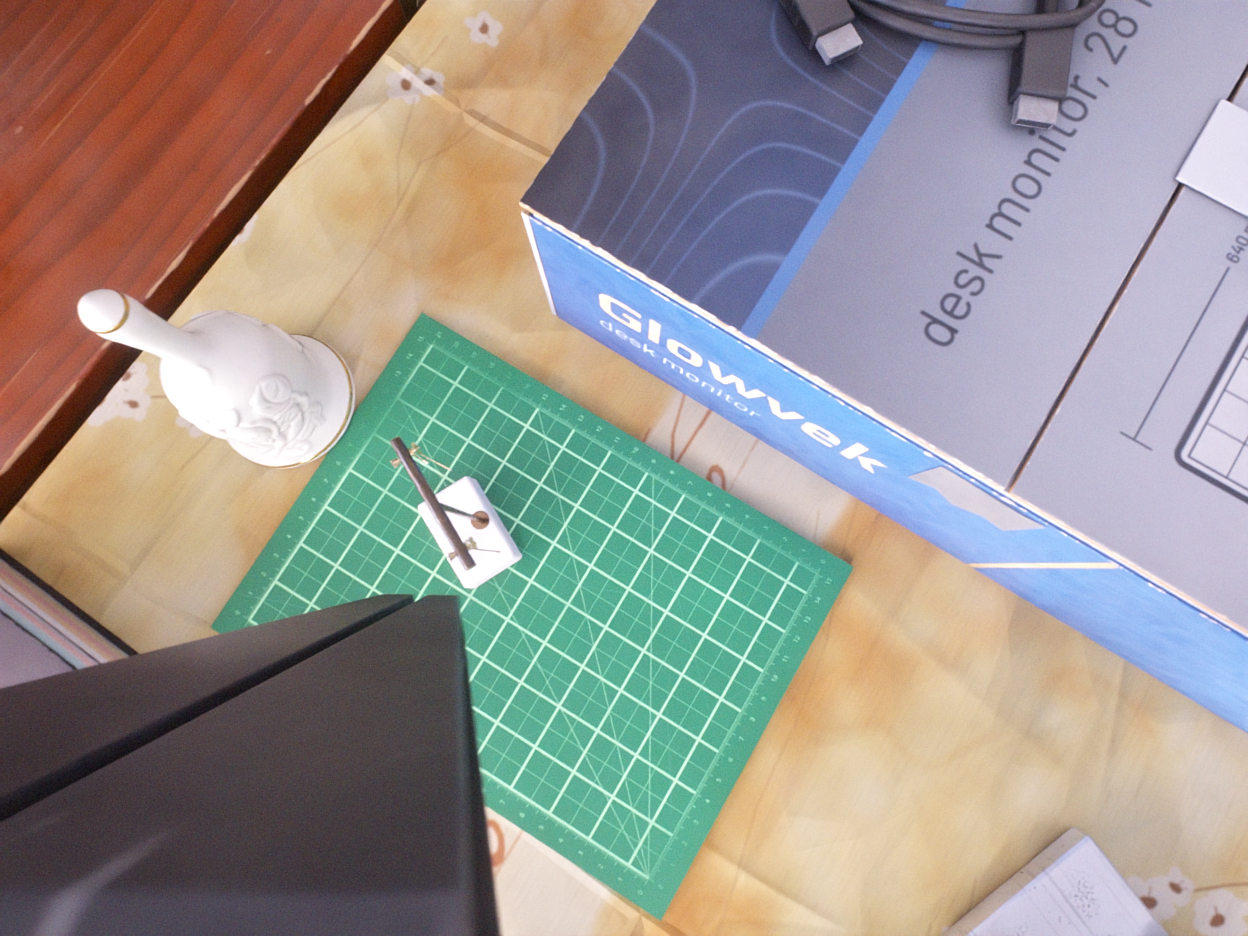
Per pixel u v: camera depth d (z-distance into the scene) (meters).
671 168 0.305
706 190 0.304
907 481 0.340
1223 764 0.397
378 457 0.422
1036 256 0.298
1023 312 0.295
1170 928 0.385
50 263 0.434
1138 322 0.294
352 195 0.447
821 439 0.357
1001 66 0.311
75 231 0.437
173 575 0.416
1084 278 0.297
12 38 0.456
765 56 0.312
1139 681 0.403
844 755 0.399
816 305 0.296
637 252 0.300
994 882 0.389
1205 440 0.286
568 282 0.362
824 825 0.393
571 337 0.435
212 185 0.441
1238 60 0.310
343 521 0.416
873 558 0.414
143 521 0.420
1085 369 0.291
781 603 0.408
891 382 0.291
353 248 0.443
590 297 0.363
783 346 0.293
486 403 0.426
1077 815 0.393
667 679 0.402
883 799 0.395
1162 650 0.352
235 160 0.443
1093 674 0.404
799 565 0.411
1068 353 0.292
